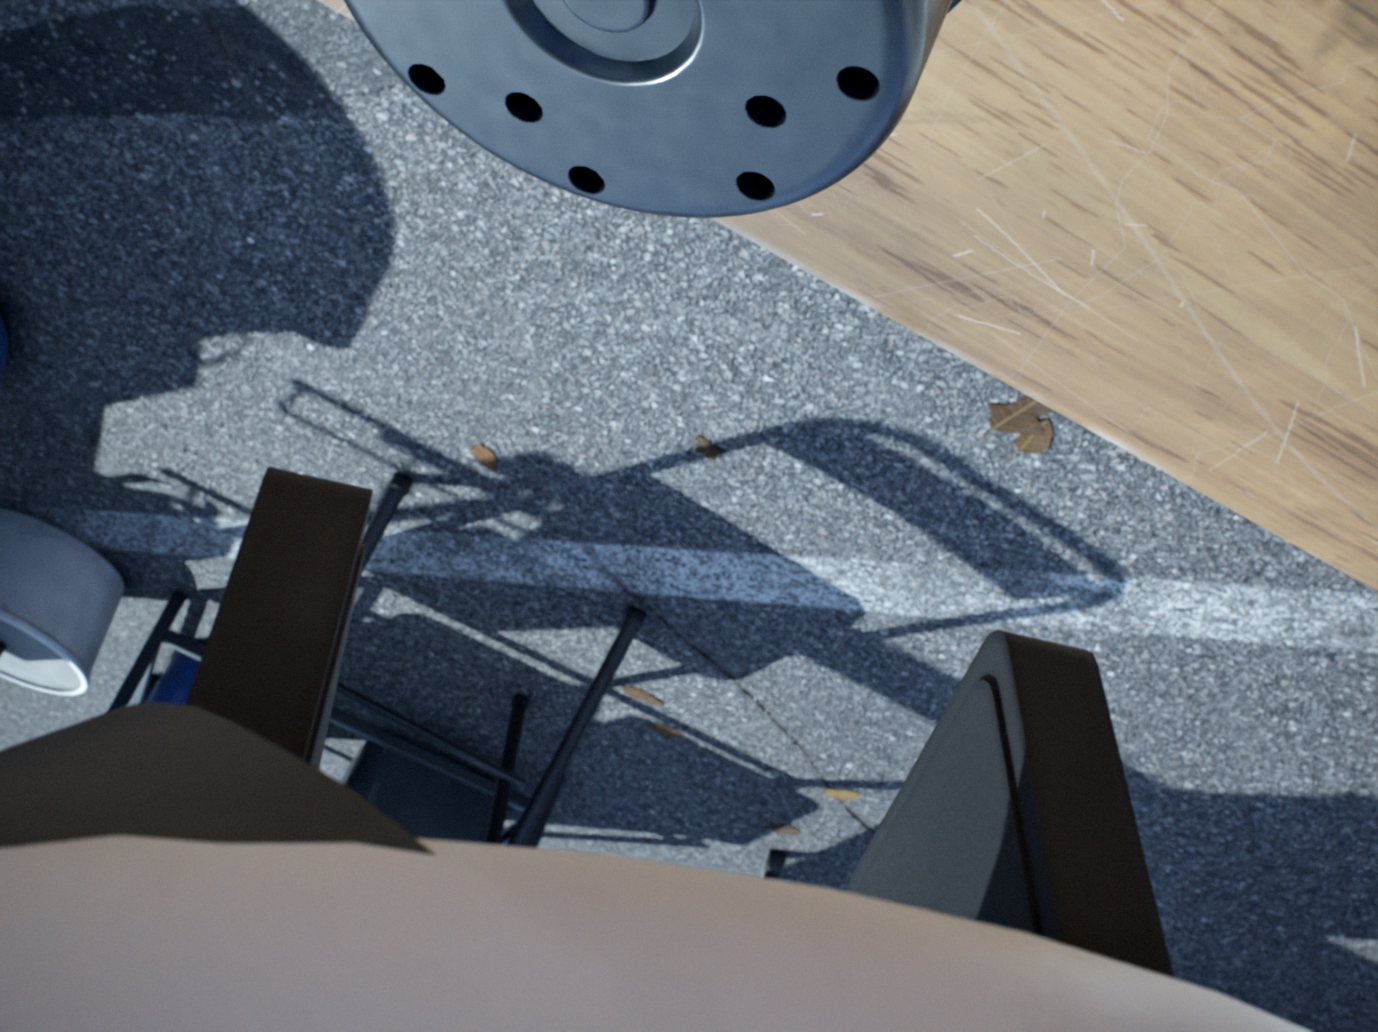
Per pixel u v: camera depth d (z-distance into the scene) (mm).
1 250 1875
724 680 2226
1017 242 251
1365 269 233
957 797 67
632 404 1727
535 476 1921
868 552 1827
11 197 1772
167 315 1879
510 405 1806
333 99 1464
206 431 2094
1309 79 209
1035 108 227
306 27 1395
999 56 222
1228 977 2556
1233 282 243
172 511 2341
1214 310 249
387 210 1578
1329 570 1582
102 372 2049
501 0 154
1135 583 1709
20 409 2217
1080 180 236
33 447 2309
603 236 1507
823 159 158
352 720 2633
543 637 2297
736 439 1720
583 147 167
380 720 2800
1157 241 241
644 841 2890
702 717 2354
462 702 2606
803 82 150
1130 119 224
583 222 1499
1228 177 227
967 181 243
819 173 160
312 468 2087
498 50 159
